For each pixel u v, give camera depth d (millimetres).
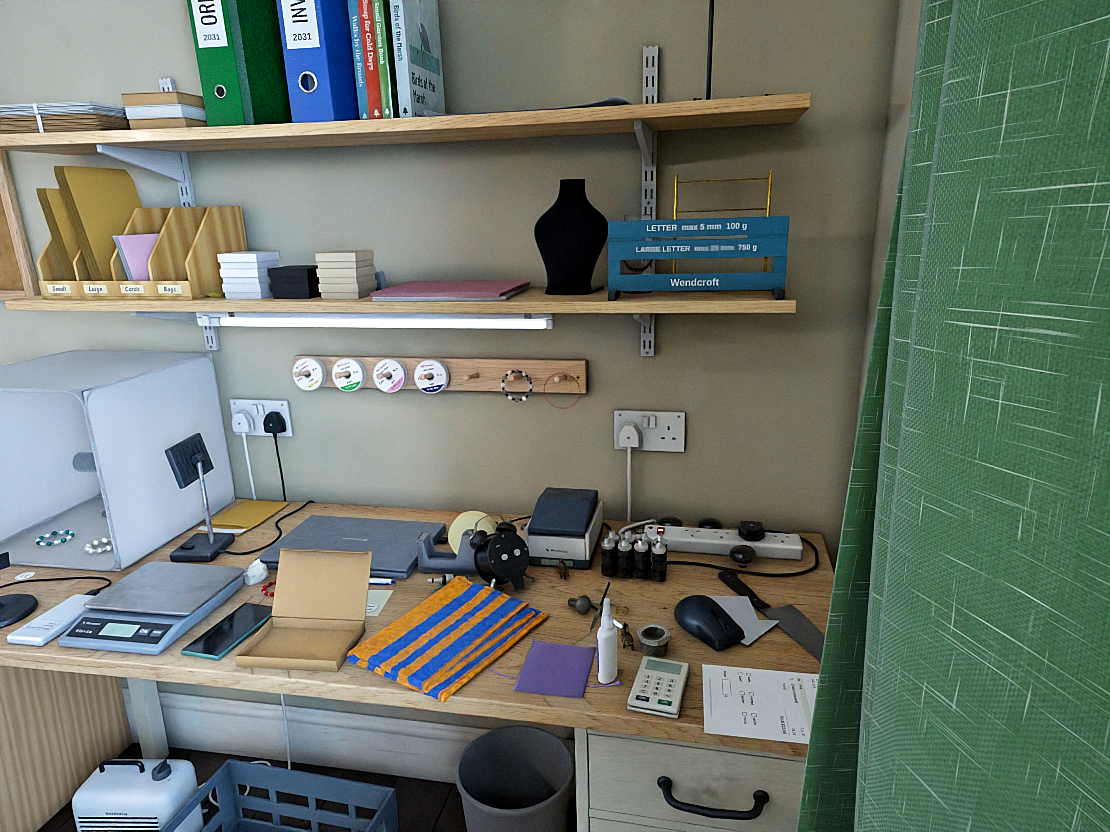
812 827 462
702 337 1475
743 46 1319
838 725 443
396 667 1085
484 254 1521
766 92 1331
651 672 1062
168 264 1487
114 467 1423
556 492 1498
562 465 1616
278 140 1358
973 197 222
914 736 260
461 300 1317
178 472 1416
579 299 1283
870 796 289
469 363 1576
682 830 1056
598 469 1601
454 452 1663
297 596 1233
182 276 1525
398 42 1242
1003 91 211
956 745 242
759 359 1463
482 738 1669
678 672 1060
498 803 1720
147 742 1994
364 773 1952
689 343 1484
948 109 229
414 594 1324
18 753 1765
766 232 1204
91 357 1664
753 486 1539
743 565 1379
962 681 237
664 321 1482
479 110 1444
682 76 1352
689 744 1015
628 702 1004
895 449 307
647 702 1000
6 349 1839
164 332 1733
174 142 1366
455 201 1503
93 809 1622
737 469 1536
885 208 1278
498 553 1299
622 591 1311
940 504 241
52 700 1844
